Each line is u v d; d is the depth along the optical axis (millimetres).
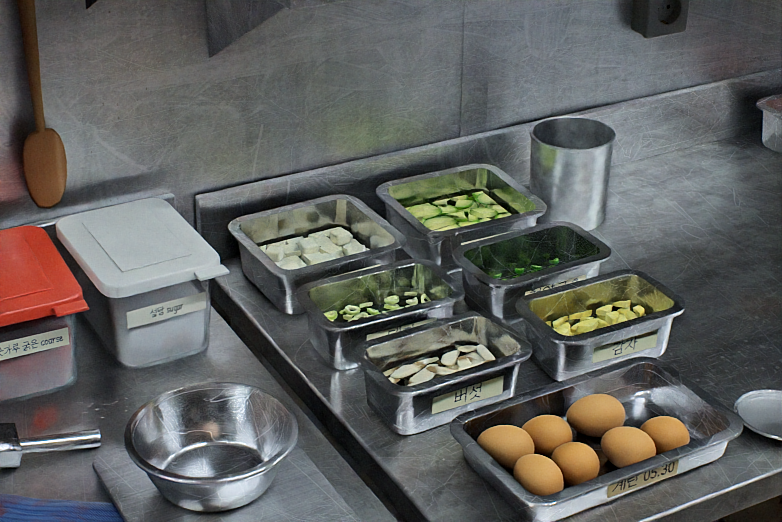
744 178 2007
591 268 1674
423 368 1537
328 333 1545
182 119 1692
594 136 1884
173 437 1394
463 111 1887
